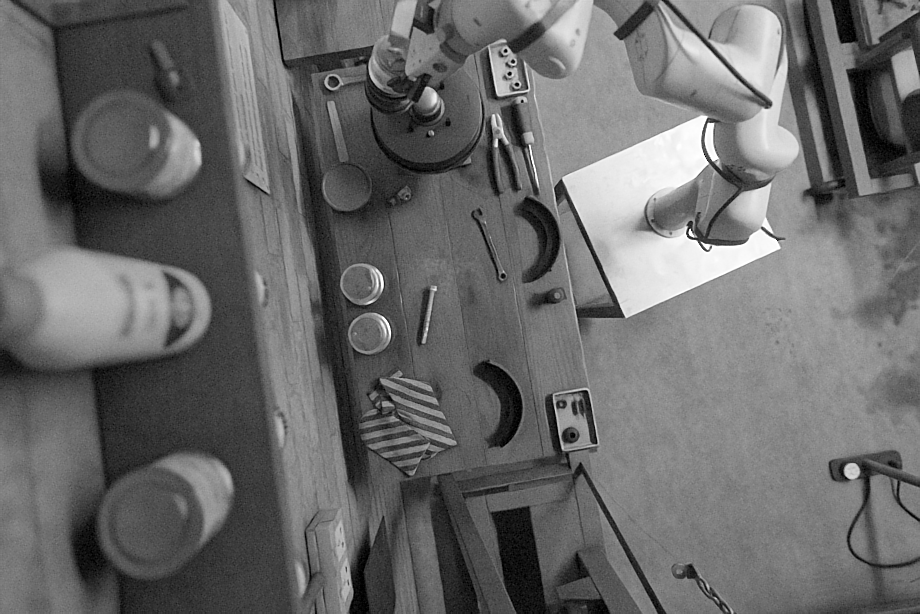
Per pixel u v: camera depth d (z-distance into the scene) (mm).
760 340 1969
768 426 1948
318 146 1444
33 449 339
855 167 1804
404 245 1146
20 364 341
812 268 1985
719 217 930
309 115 1395
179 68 418
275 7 1211
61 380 372
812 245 1991
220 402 403
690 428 1949
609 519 1483
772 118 752
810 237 1993
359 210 1130
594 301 1847
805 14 2051
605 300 1847
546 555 1752
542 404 1121
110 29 423
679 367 1964
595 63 2044
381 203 1152
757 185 890
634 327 1975
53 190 395
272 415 408
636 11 647
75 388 384
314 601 759
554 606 1477
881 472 1839
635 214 1328
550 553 1752
